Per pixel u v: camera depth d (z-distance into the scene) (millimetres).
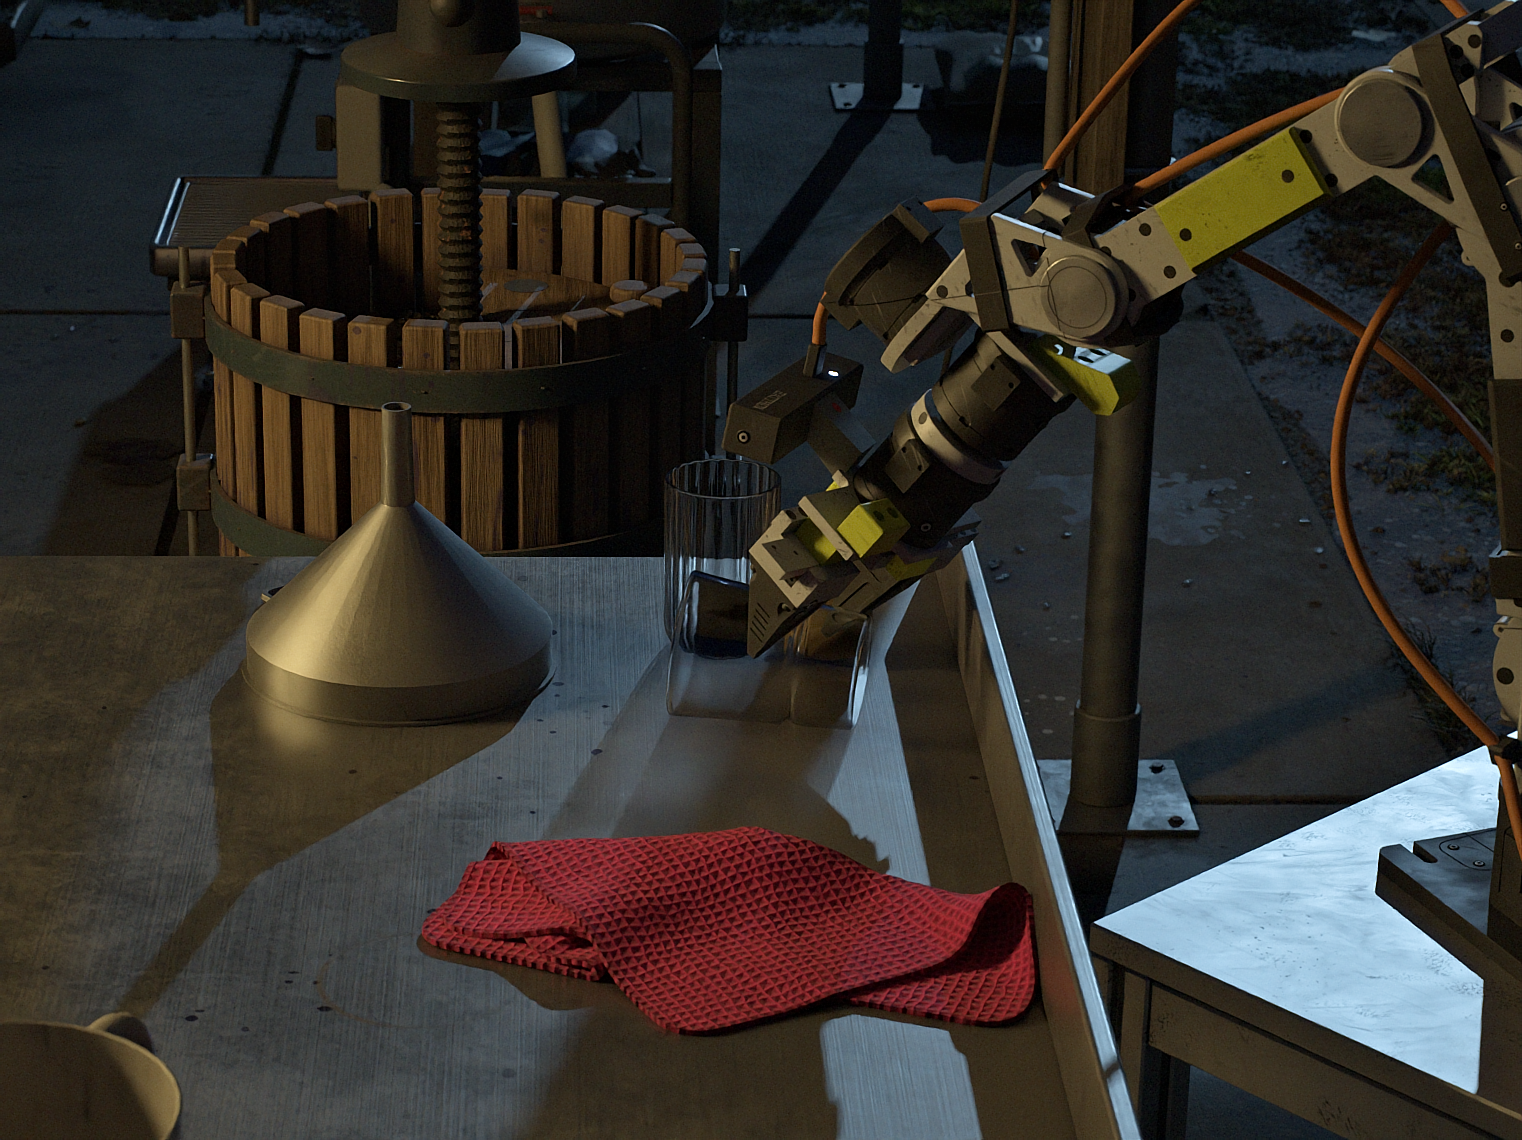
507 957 1772
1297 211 1796
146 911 1816
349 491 2674
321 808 1929
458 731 2023
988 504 4846
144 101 6671
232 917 1812
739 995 1740
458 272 2760
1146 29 3676
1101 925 1875
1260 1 7577
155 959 1770
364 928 1804
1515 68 1809
